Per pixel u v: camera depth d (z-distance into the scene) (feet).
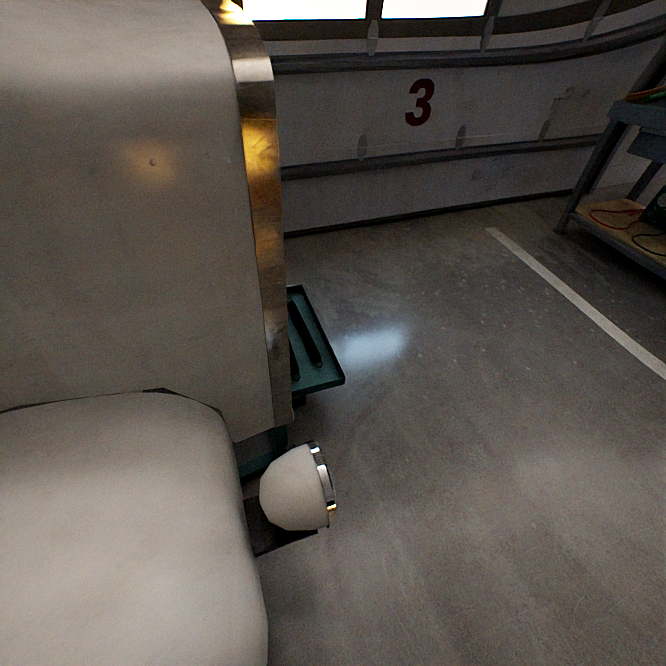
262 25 6.458
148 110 1.825
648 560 4.617
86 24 1.859
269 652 3.864
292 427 5.718
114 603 1.937
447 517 4.855
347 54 7.161
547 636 4.059
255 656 2.383
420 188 9.729
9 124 1.640
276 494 2.810
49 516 2.114
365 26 6.948
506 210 10.776
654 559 4.633
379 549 4.576
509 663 3.901
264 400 3.748
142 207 2.082
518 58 8.075
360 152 8.556
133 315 2.482
